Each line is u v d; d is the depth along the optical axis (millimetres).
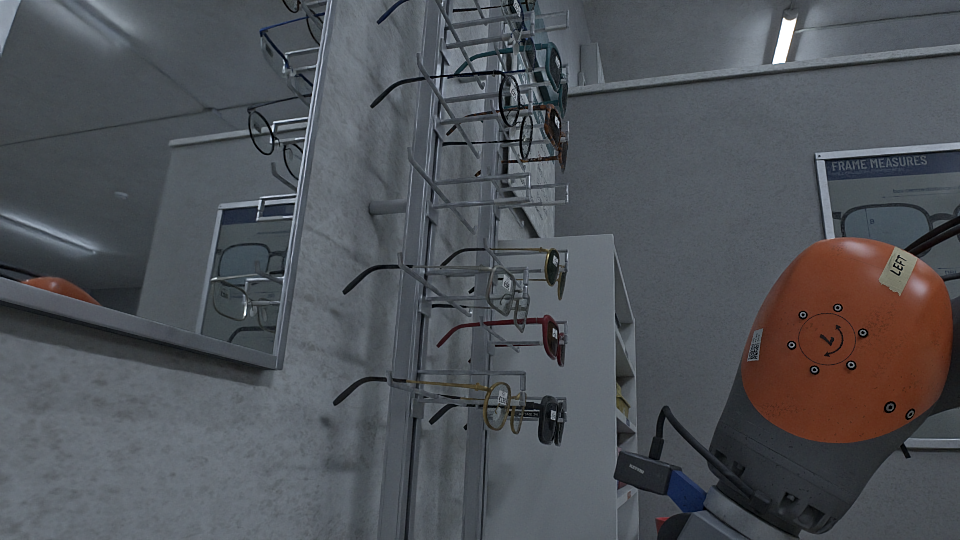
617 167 1680
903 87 1517
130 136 311
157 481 335
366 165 596
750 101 1625
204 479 370
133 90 314
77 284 279
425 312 551
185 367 359
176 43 344
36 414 270
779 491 392
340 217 544
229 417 394
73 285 277
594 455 834
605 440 835
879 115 1514
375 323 601
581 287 910
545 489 839
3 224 246
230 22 389
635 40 3068
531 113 582
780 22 2870
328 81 532
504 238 1105
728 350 1456
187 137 350
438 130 602
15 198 252
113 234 299
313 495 483
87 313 281
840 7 2750
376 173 617
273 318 423
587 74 2584
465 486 698
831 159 1508
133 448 320
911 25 2827
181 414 355
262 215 415
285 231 440
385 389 616
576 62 2475
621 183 1662
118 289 301
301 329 478
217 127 375
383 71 641
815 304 401
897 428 384
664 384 1475
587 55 2612
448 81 842
